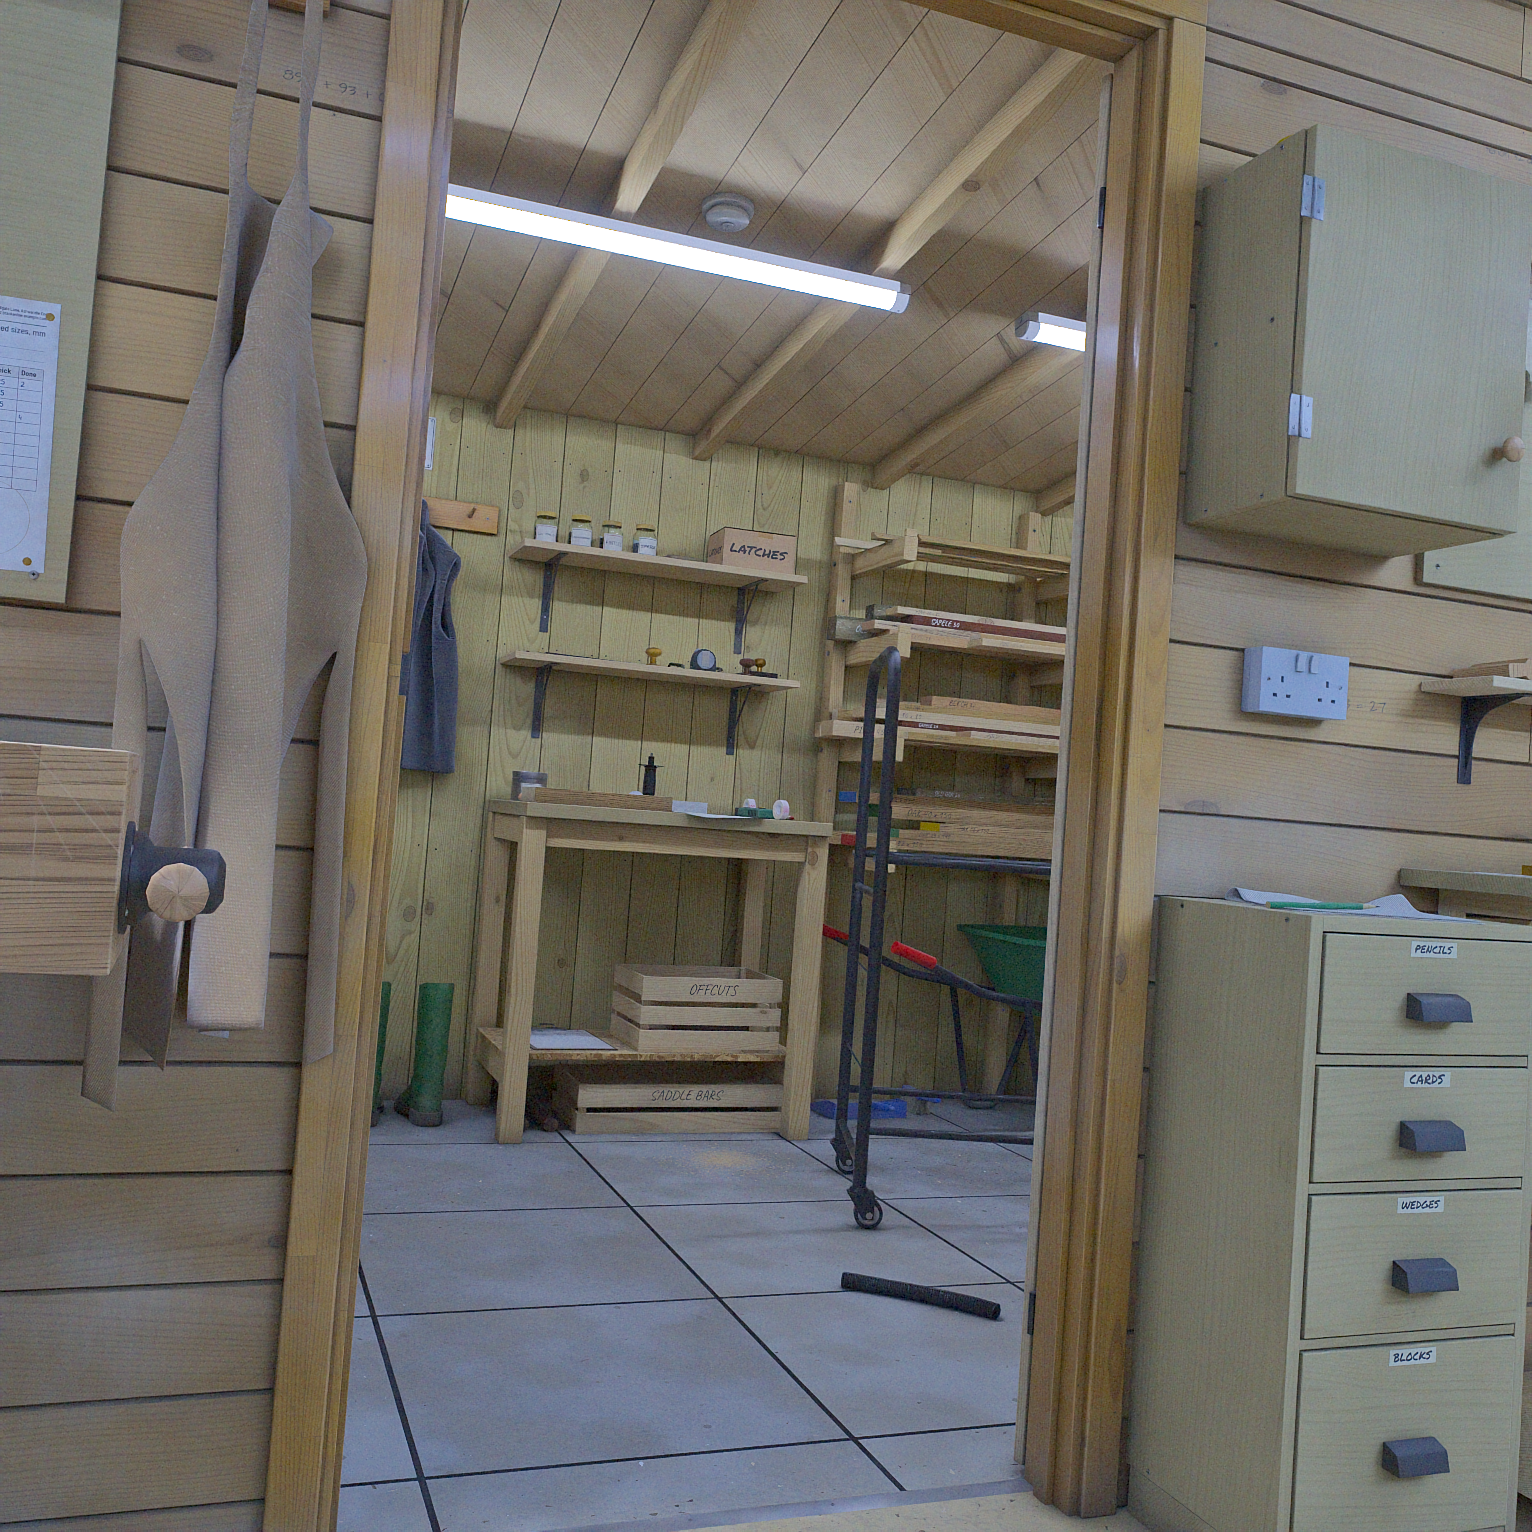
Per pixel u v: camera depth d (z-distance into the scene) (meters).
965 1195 3.502
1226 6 2.012
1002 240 3.238
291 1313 1.538
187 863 0.933
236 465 1.435
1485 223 1.884
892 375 3.972
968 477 4.749
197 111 1.536
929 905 4.725
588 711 4.331
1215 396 1.929
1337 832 2.061
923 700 4.526
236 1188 1.535
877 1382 2.291
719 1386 2.229
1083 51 2.040
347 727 1.550
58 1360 1.473
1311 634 2.049
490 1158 3.530
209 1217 1.526
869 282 3.264
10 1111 1.461
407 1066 4.130
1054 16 1.948
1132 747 1.922
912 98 2.730
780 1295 2.674
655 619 4.409
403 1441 1.963
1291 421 1.767
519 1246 2.854
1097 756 1.956
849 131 2.841
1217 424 1.920
